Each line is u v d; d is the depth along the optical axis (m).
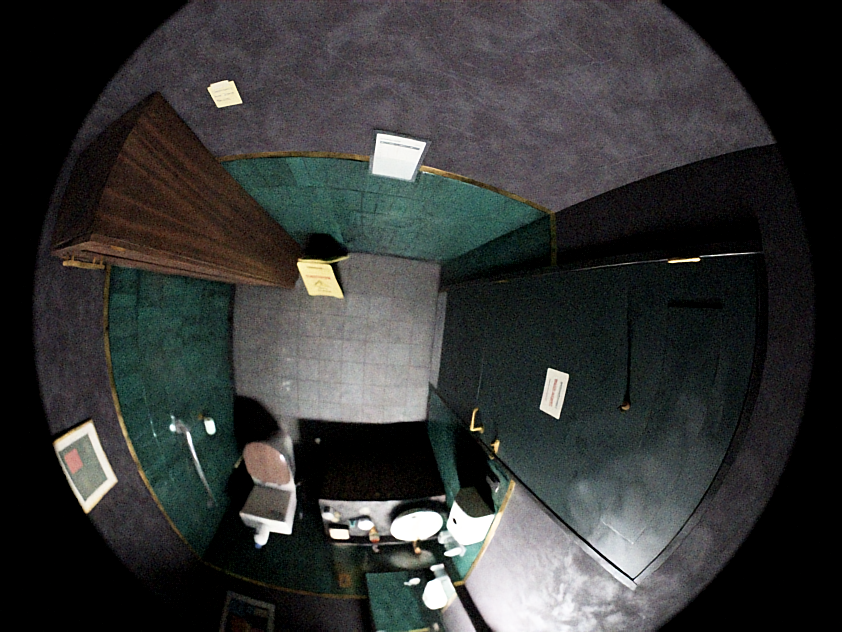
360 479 1.427
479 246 1.338
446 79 0.262
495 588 0.532
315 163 0.557
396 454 1.850
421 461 1.786
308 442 1.761
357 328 1.858
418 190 0.741
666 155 0.222
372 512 1.184
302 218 1.039
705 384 0.195
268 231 0.975
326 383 1.802
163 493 0.350
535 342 0.801
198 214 0.413
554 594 0.268
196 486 0.673
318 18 0.098
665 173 0.271
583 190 0.527
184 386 0.845
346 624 0.334
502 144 0.435
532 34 0.122
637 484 0.278
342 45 0.170
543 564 0.410
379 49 0.191
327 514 1.064
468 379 1.297
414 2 0.093
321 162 0.555
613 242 0.486
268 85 0.217
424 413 2.052
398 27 0.144
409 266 1.952
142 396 0.455
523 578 0.441
